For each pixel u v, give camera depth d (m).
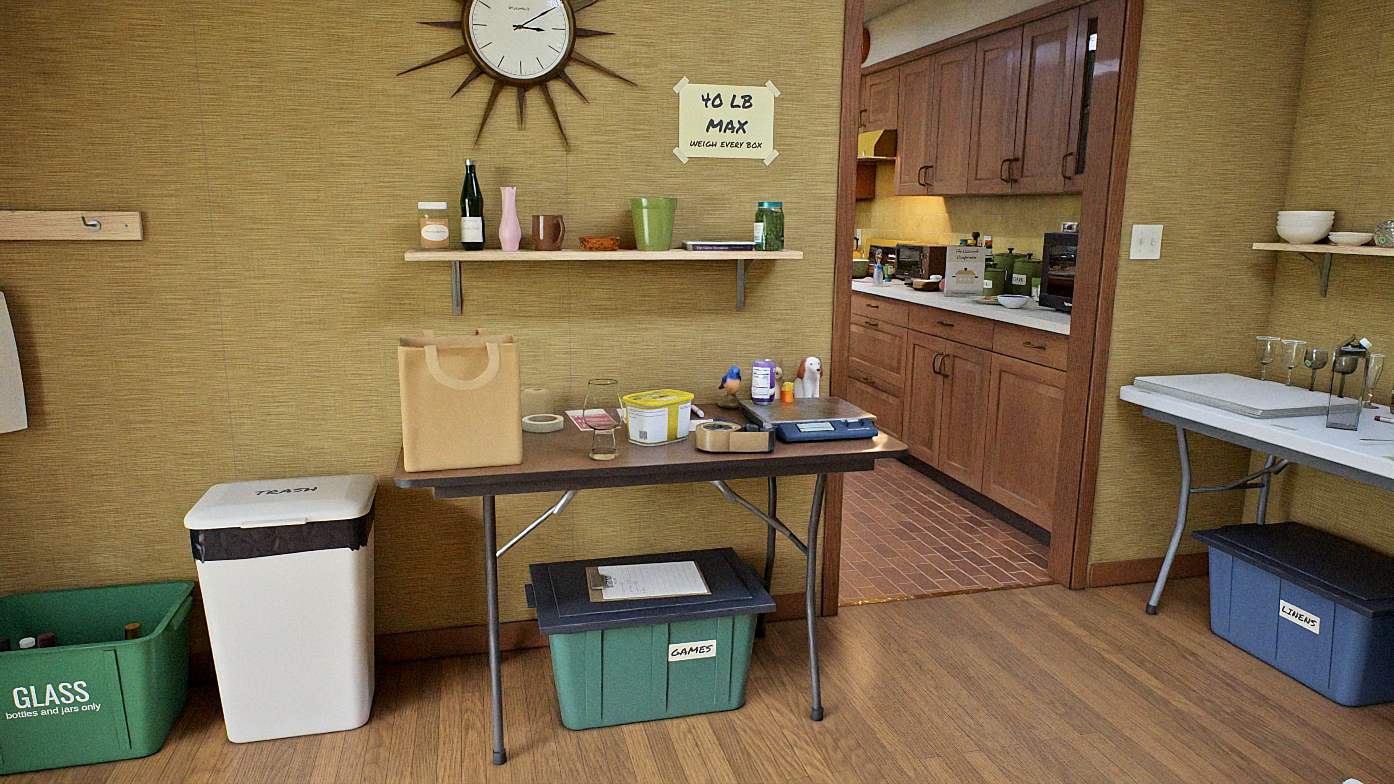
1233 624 2.777
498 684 2.168
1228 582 2.770
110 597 2.369
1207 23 2.893
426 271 2.454
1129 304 3.025
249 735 2.228
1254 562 2.648
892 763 2.175
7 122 2.154
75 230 2.215
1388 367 2.772
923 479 4.482
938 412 4.265
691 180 2.583
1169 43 2.873
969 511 4.010
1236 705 2.445
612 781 2.097
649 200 2.404
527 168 2.466
